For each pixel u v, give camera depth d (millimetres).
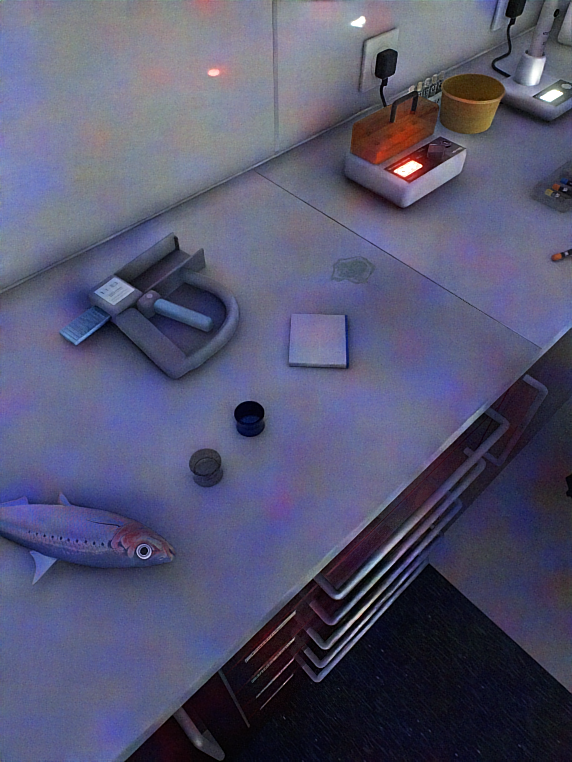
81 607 474
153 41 664
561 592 1351
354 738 1166
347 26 866
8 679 440
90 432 584
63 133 654
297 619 653
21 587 484
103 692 434
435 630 1298
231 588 483
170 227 804
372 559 576
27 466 559
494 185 868
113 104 676
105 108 672
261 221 812
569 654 1265
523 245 776
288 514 526
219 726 716
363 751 1151
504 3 1109
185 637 458
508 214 821
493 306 700
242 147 863
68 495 539
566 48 1191
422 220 812
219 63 745
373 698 1211
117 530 478
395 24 939
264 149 898
